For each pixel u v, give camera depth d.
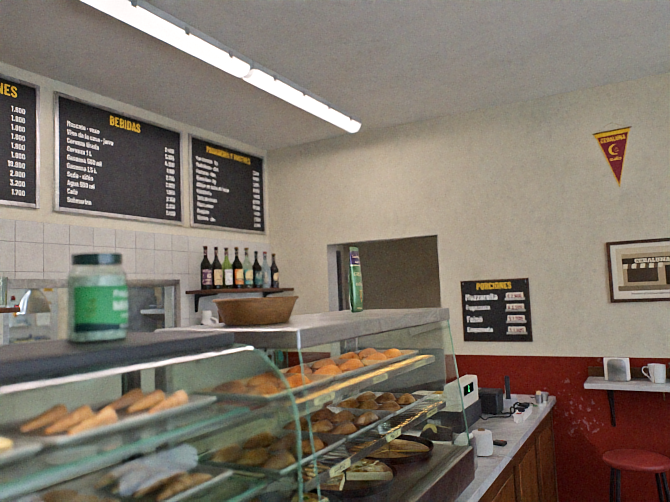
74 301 1.067
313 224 4.576
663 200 3.383
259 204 4.672
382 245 5.694
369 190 4.344
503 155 3.859
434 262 5.419
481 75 3.324
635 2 2.527
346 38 2.766
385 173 4.285
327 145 4.548
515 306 3.750
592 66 3.257
